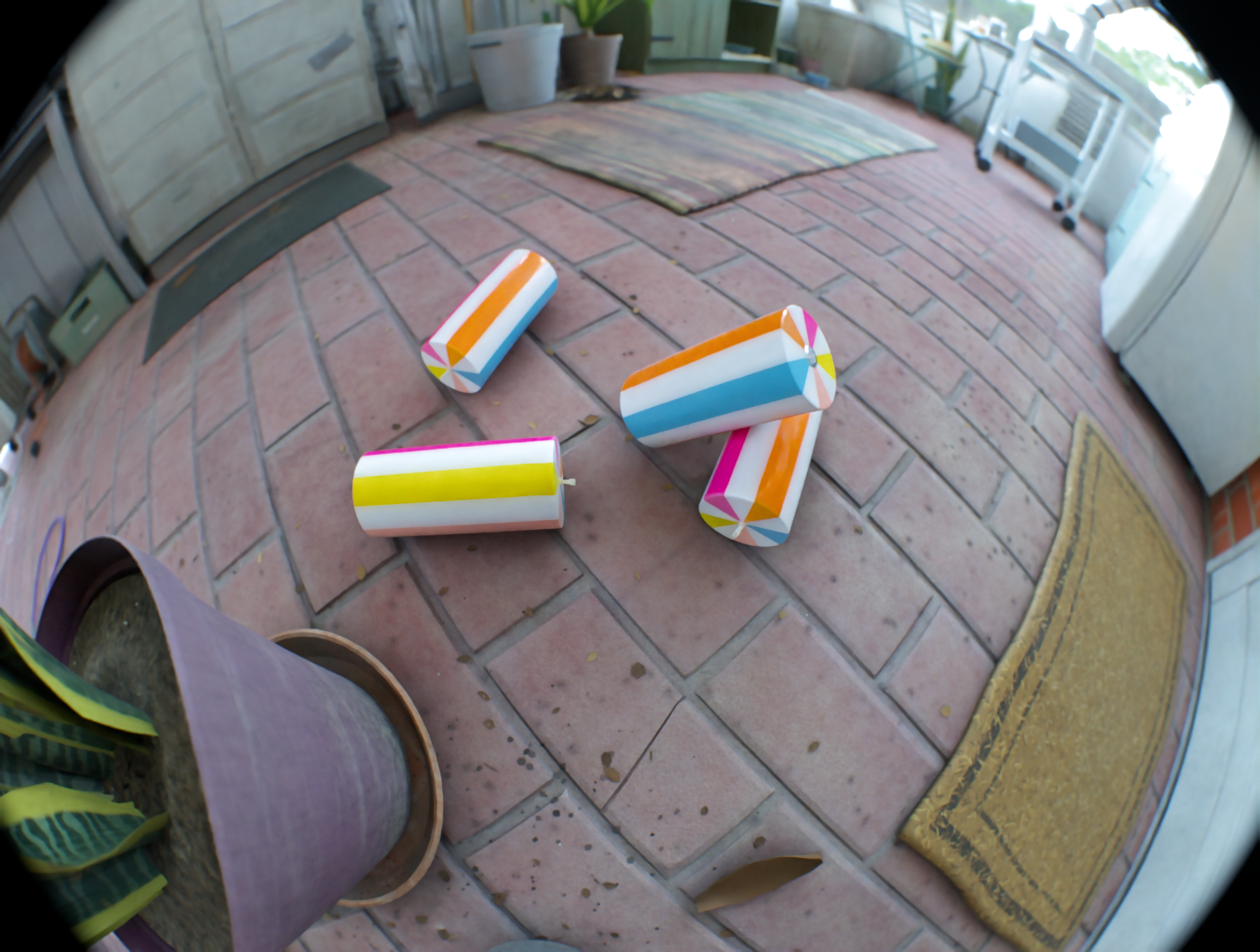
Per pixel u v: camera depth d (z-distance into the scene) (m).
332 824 0.123
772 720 0.275
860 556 0.334
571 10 0.802
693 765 0.260
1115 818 0.167
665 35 1.041
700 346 0.289
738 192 0.608
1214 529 0.314
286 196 0.712
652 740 0.270
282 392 0.404
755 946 0.188
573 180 0.630
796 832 0.234
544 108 0.902
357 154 0.820
